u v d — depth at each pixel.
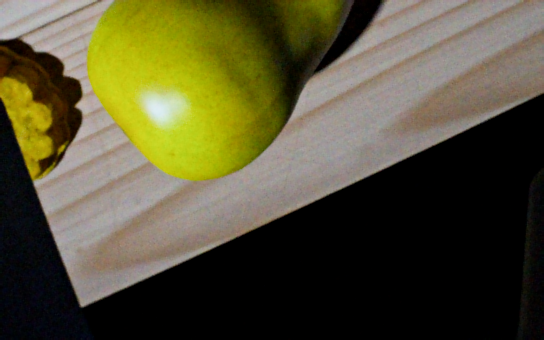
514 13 0.264
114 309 1.340
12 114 0.219
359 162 0.272
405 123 0.270
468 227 1.469
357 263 1.435
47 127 0.225
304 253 1.395
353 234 1.406
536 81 0.278
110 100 0.185
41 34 0.226
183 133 0.179
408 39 0.258
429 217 1.435
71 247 0.256
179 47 0.175
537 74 0.276
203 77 0.175
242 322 1.422
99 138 0.243
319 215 1.370
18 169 0.092
